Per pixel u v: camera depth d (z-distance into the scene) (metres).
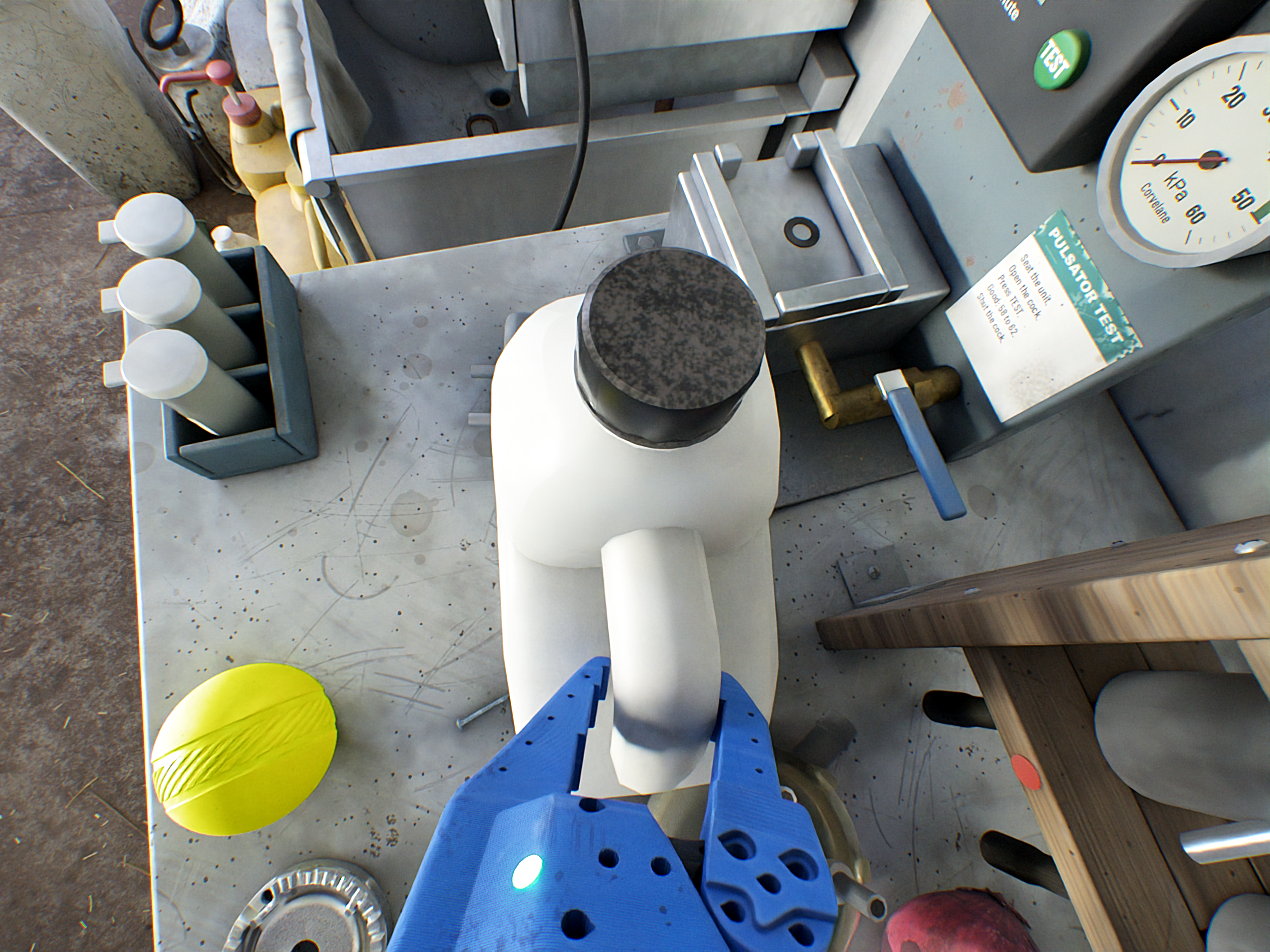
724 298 0.116
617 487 0.136
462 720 0.306
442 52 1.070
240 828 0.242
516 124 1.068
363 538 0.334
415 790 0.298
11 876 1.029
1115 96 0.210
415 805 0.296
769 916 0.083
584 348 0.112
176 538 0.324
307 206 1.061
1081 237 0.261
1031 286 0.290
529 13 0.467
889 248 0.322
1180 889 0.194
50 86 1.146
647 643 0.139
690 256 0.119
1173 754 0.178
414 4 0.983
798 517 0.364
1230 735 0.164
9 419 1.273
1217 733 0.167
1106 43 0.205
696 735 0.144
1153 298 0.239
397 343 0.374
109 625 1.167
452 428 0.360
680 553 0.148
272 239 1.096
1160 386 0.390
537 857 0.088
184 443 0.305
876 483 0.377
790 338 0.336
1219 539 0.169
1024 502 0.383
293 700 0.258
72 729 1.106
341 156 0.536
